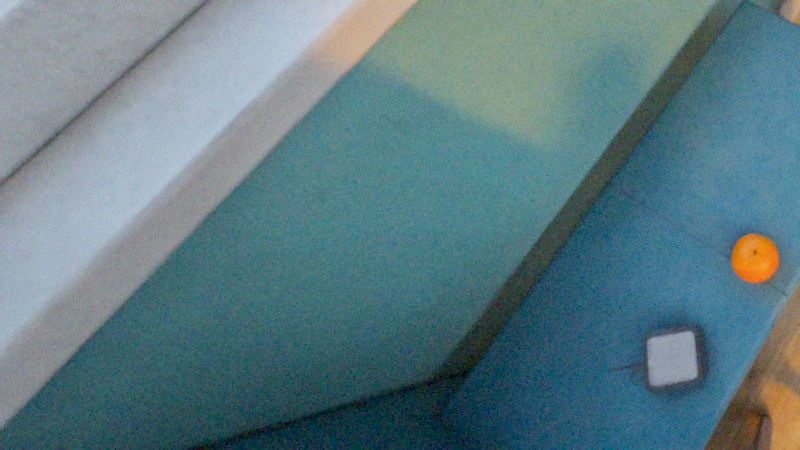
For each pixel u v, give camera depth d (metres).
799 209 0.575
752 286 0.548
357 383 0.476
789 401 0.904
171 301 0.292
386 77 0.339
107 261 0.242
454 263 0.513
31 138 0.254
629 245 0.571
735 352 0.526
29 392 0.242
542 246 0.663
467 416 0.520
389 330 0.477
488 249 0.555
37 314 0.231
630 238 0.574
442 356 0.585
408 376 0.545
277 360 0.380
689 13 0.692
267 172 0.303
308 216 0.342
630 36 0.587
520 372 0.531
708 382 0.518
